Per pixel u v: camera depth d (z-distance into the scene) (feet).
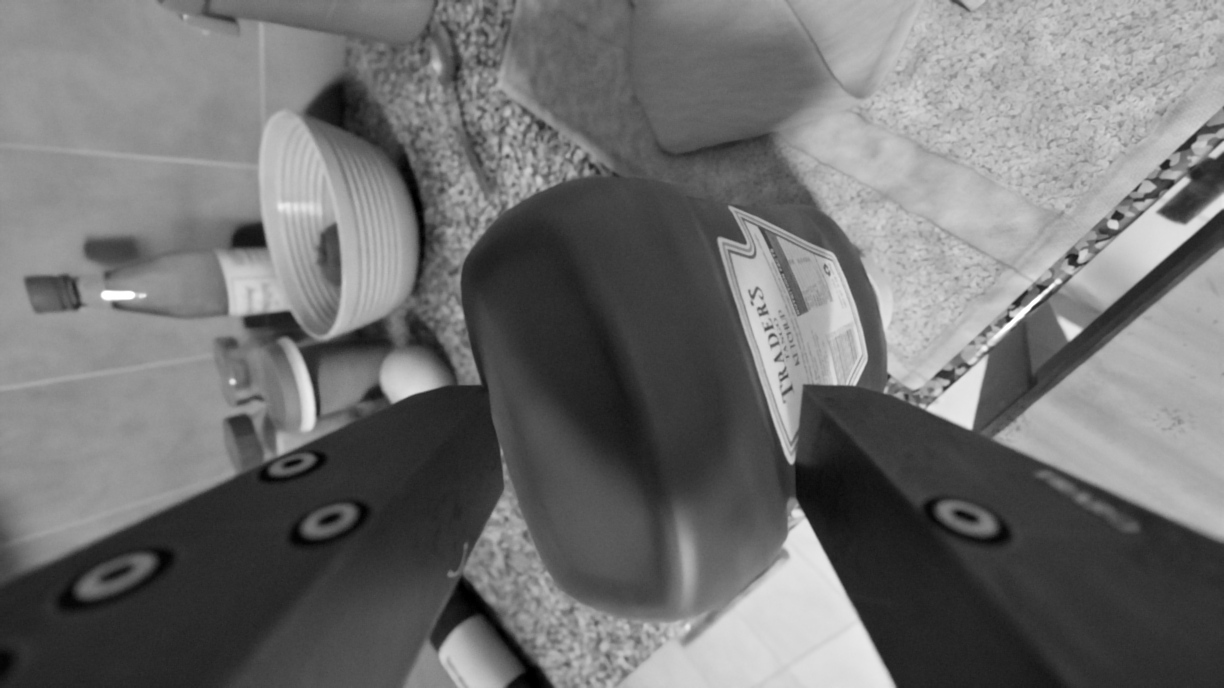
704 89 0.702
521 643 1.494
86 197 1.322
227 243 1.637
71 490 1.832
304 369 1.382
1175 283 0.470
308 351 1.458
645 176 0.832
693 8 0.709
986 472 0.200
